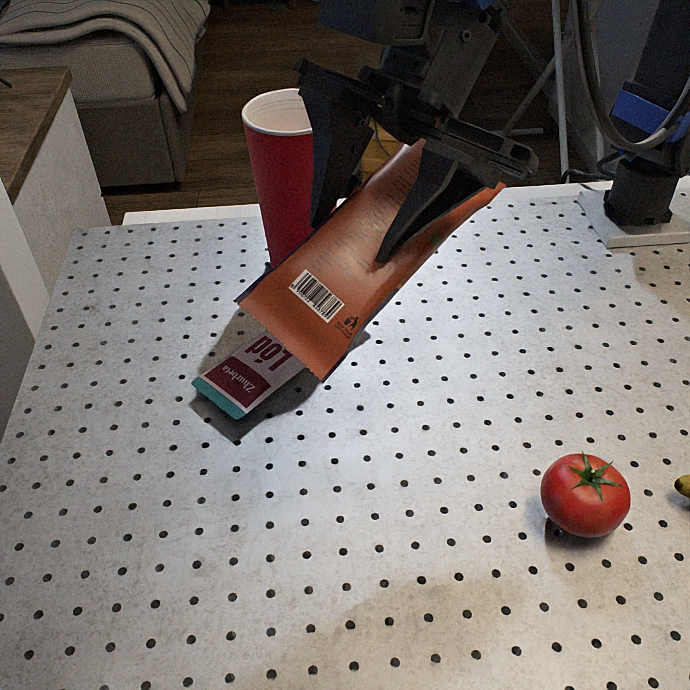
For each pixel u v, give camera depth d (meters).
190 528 0.487
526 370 0.590
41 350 0.622
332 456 0.529
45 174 0.951
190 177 2.372
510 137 2.527
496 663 0.415
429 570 0.460
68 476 0.521
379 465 0.522
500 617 0.436
